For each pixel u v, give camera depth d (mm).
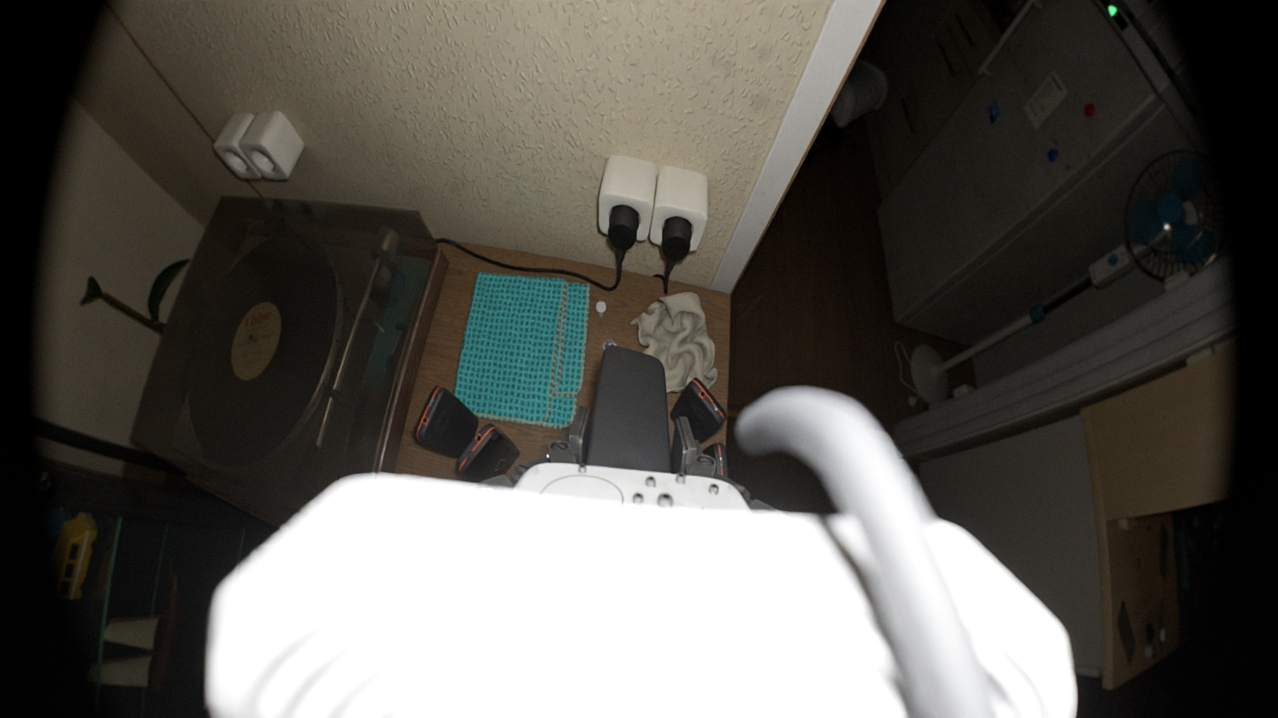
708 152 380
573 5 269
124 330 436
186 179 462
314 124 381
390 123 384
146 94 293
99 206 347
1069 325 1019
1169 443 406
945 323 1402
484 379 480
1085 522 596
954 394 1136
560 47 302
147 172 434
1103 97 544
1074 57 612
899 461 1337
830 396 1389
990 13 914
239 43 271
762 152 366
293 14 258
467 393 475
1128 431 509
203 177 460
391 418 410
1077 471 641
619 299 543
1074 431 664
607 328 528
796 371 1405
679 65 304
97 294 297
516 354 495
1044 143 750
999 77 900
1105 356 556
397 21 279
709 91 320
